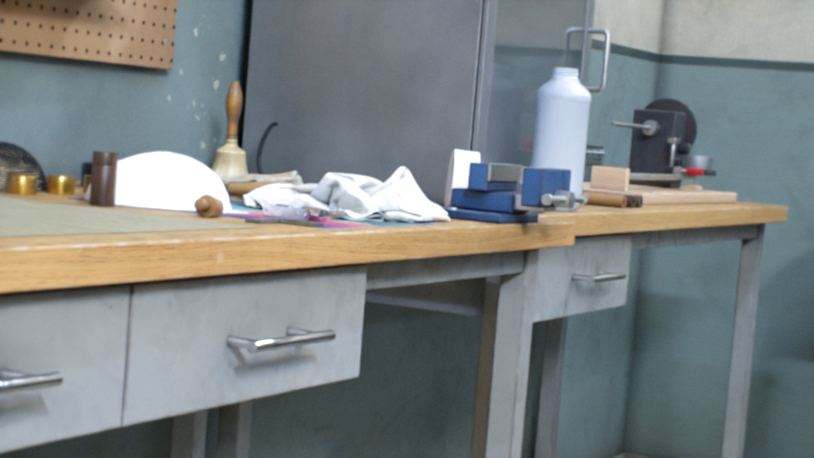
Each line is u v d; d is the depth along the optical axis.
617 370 4.497
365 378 3.179
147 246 1.397
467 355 3.596
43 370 1.324
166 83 2.500
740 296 3.665
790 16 4.375
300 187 2.044
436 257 2.009
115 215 1.663
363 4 2.507
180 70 2.528
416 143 2.470
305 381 1.704
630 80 4.351
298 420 2.964
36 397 1.320
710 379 4.496
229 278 1.555
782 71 4.388
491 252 2.050
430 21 2.455
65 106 2.293
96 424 1.394
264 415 2.857
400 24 2.479
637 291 4.580
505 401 2.275
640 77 4.419
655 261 4.562
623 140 4.350
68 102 2.298
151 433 2.559
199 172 1.865
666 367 4.553
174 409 1.496
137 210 1.777
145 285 1.436
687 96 4.510
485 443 2.433
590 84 4.093
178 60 2.521
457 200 2.137
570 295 2.585
